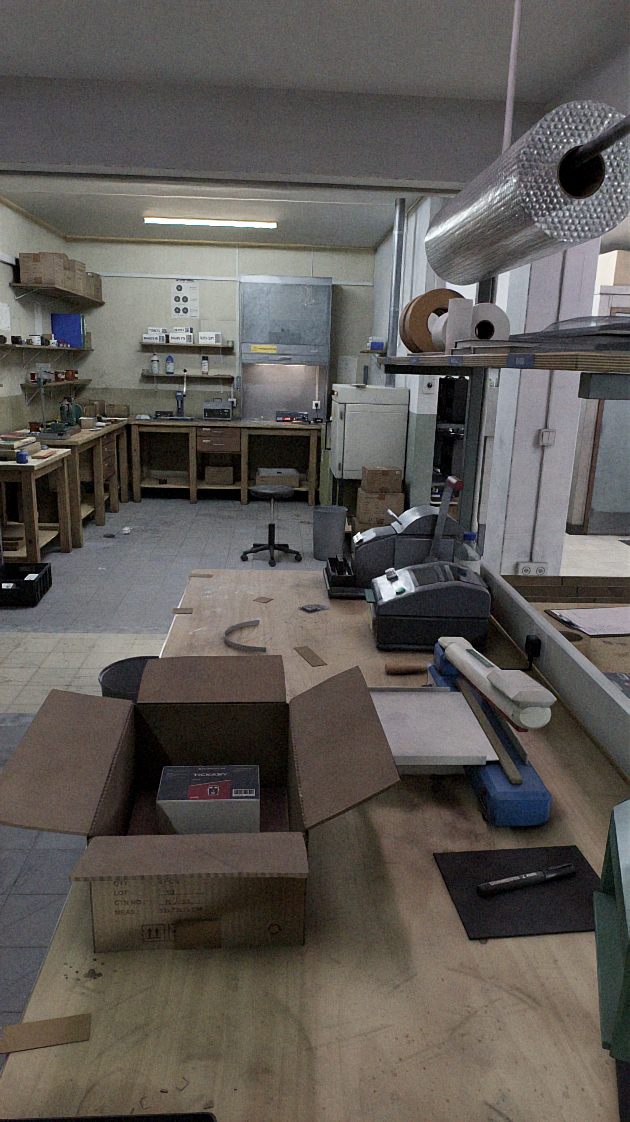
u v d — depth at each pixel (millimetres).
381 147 3401
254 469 8388
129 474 8332
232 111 3331
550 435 3752
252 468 8383
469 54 2881
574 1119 625
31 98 3276
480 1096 644
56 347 6537
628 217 5837
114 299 7832
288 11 2572
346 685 1010
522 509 3893
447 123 3388
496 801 999
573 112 3075
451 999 743
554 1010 733
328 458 6582
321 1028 706
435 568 1747
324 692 1026
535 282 3592
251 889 783
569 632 1890
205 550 5914
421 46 2823
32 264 5982
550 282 3595
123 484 7671
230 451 7694
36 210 6336
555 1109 634
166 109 3315
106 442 6687
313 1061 672
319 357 7612
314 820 776
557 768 1182
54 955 781
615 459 6722
